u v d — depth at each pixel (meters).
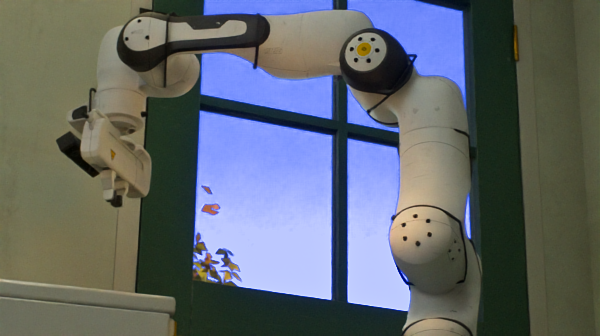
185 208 2.894
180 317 2.805
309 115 3.095
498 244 3.162
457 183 2.236
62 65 2.899
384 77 2.291
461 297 2.219
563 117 3.362
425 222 2.133
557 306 3.165
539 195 3.254
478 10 3.376
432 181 2.225
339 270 2.988
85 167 2.537
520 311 3.122
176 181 2.907
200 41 2.411
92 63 2.928
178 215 2.882
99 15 2.974
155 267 2.822
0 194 2.750
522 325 3.111
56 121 2.850
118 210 2.835
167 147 2.927
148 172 2.571
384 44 2.298
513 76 3.347
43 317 1.849
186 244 2.866
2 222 2.732
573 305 3.182
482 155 3.231
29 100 2.844
